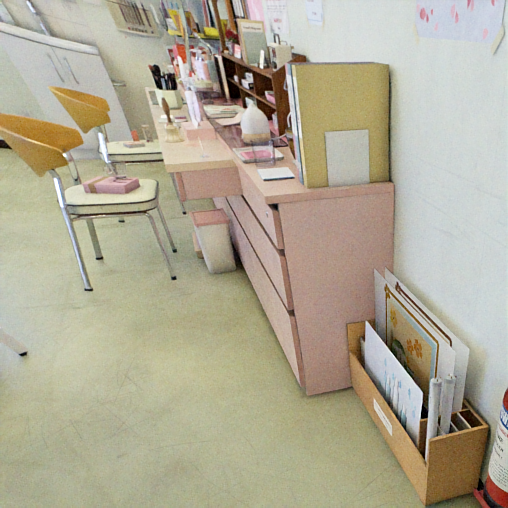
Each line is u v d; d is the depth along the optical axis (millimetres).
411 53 1174
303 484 1493
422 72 1150
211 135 2101
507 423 885
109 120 3016
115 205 2336
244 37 2241
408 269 1527
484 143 1001
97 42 4717
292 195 1373
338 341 1738
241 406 1792
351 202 1446
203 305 2415
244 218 2055
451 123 1093
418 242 1410
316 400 1824
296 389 1877
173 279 2634
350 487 1484
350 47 1501
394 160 1419
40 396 1830
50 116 4575
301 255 1493
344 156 1381
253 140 1862
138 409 1774
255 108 1824
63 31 4643
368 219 1497
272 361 2029
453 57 1022
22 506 1418
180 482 1498
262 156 1703
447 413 1229
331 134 1333
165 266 2788
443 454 1276
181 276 2682
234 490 1473
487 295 1138
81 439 1646
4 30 4294
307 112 1281
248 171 1564
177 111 2736
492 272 1095
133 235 3186
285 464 1559
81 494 1456
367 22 1353
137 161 3228
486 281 1127
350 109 1313
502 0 856
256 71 2115
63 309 2376
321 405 1800
